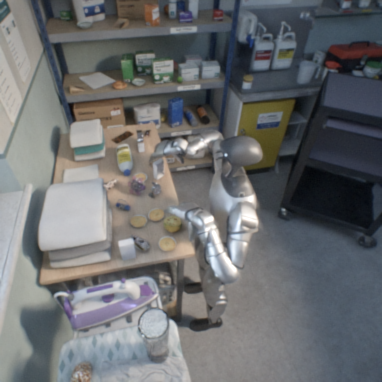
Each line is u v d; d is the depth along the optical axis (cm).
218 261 88.7
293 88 207.8
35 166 123.5
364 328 168.8
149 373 77.8
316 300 181.2
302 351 159.9
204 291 131.8
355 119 154.6
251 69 227.4
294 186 202.2
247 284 189.4
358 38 249.2
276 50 221.1
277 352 159.5
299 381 149.6
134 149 161.2
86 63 215.4
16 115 109.6
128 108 249.8
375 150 190.0
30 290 98.3
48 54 167.7
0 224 93.6
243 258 89.8
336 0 221.6
